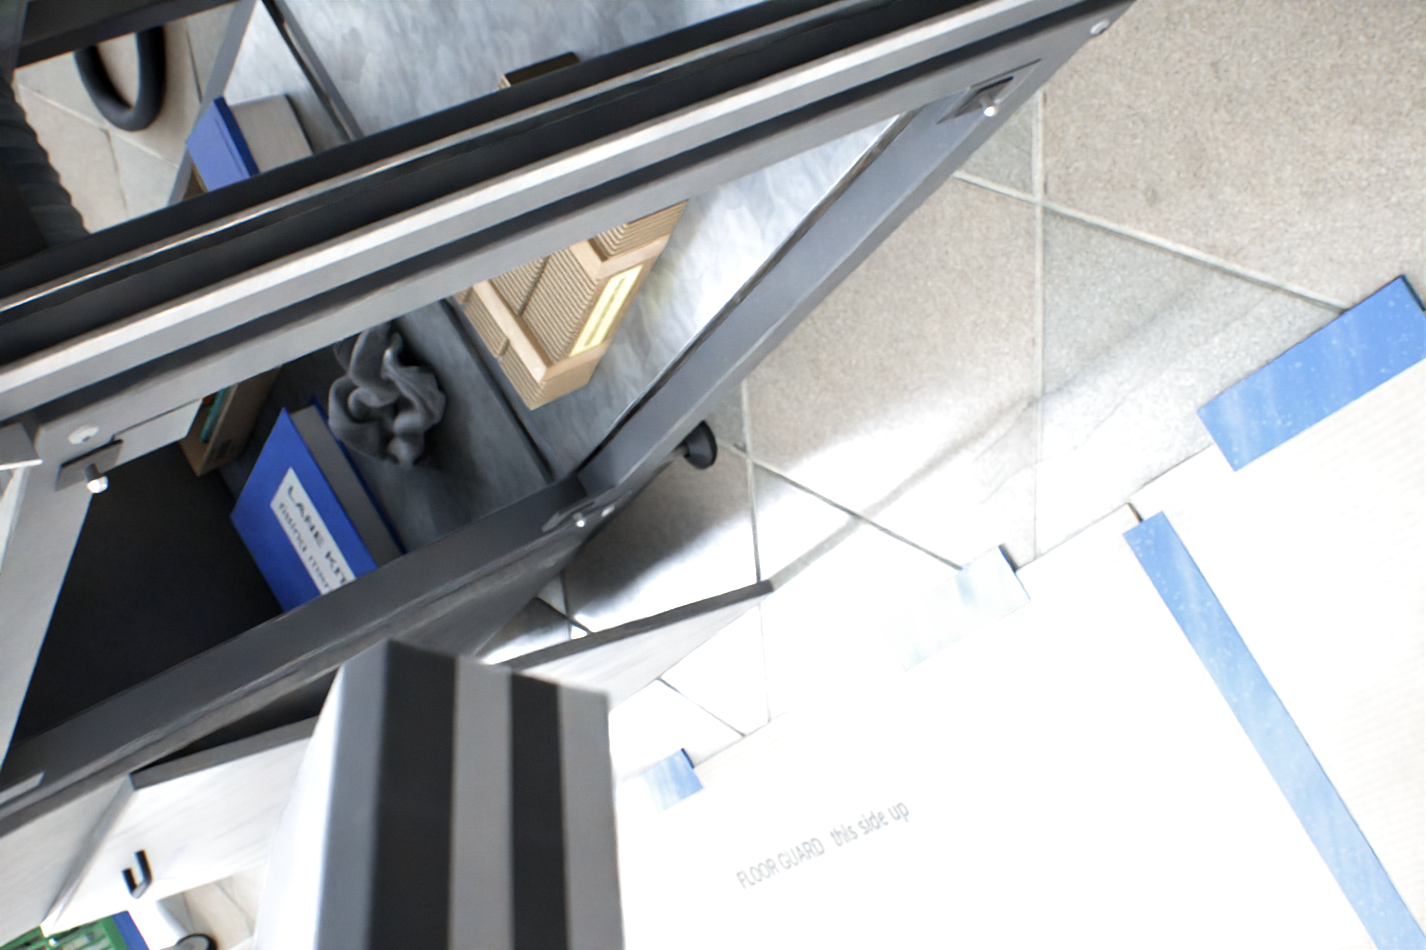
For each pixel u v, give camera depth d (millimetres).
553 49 1416
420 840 94
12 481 670
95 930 3890
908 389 1494
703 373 1448
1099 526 1382
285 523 2117
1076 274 1306
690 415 1491
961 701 1595
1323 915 1357
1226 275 1204
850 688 1717
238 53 1853
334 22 1660
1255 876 1398
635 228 1341
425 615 1603
